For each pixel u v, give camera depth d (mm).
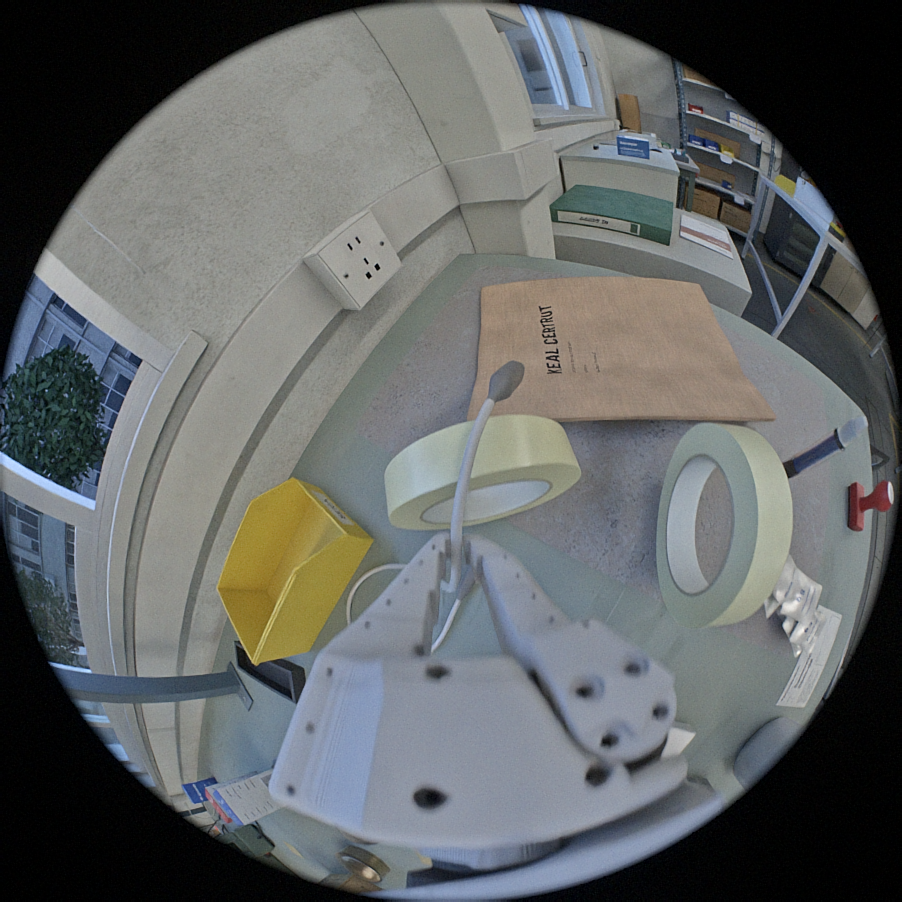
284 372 251
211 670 259
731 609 54
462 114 163
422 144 220
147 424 140
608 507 175
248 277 184
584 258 467
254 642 168
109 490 141
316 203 190
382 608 59
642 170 345
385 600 63
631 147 326
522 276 302
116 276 65
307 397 313
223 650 250
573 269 280
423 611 59
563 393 202
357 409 307
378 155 195
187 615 221
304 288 223
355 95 106
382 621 55
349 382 334
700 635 107
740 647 82
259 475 292
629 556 156
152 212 61
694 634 110
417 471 112
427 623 58
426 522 161
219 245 140
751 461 61
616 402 178
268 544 242
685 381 168
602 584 157
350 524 232
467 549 95
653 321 207
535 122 310
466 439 107
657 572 142
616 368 206
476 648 169
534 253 391
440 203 290
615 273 255
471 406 226
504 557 83
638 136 466
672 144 681
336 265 209
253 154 99
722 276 265
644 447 179
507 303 274
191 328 159
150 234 74
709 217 988
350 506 258
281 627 166
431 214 292
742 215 680
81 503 104
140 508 156
